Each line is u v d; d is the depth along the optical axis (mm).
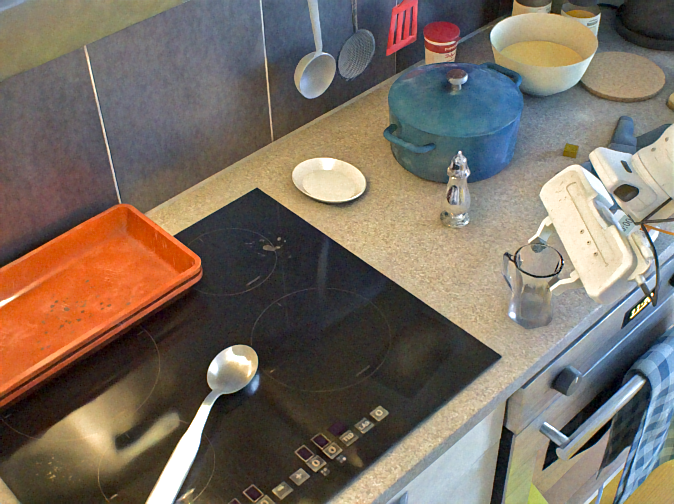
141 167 1457
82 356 1265
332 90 1686
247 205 1516
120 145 1407
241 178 1577
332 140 1650
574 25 1750
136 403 1226
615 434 1631
